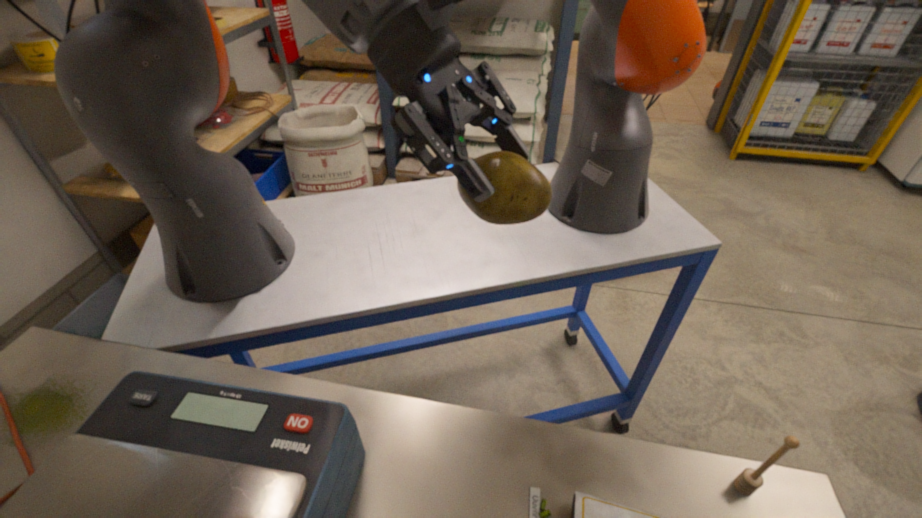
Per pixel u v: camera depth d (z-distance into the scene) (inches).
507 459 19.87
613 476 19.29
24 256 59.58
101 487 14.48
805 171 107.85
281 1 96.52
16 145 57.00
